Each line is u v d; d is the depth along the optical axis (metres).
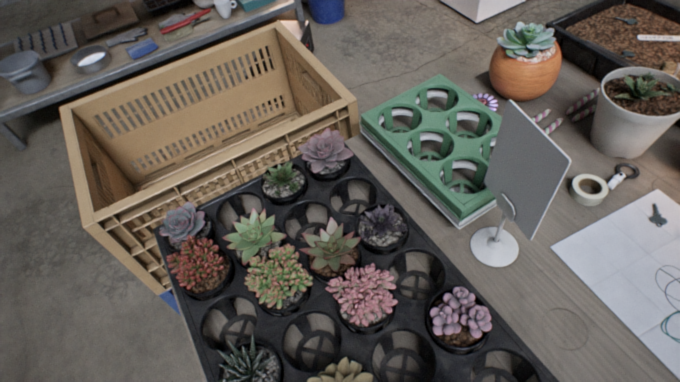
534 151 0.459
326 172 0.680
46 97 1.979
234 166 0.760
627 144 0.673
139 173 1.073
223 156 0.745
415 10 2.464
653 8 0.880
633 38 0.838
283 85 1.118
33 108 1.975
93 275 1.574
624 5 0.910
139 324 1.431
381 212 0.592
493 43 2.182
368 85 2.086
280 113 1.175
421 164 0.653
